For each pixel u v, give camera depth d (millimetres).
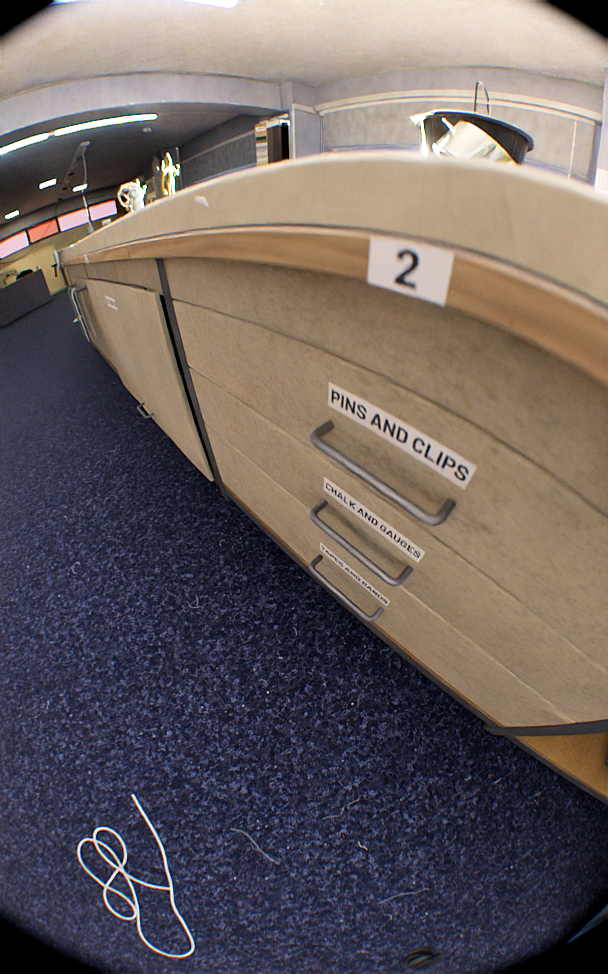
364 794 435
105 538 880
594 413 132
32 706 493
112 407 1382
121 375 1269
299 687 614
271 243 185
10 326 3737
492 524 244
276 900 242
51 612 694
